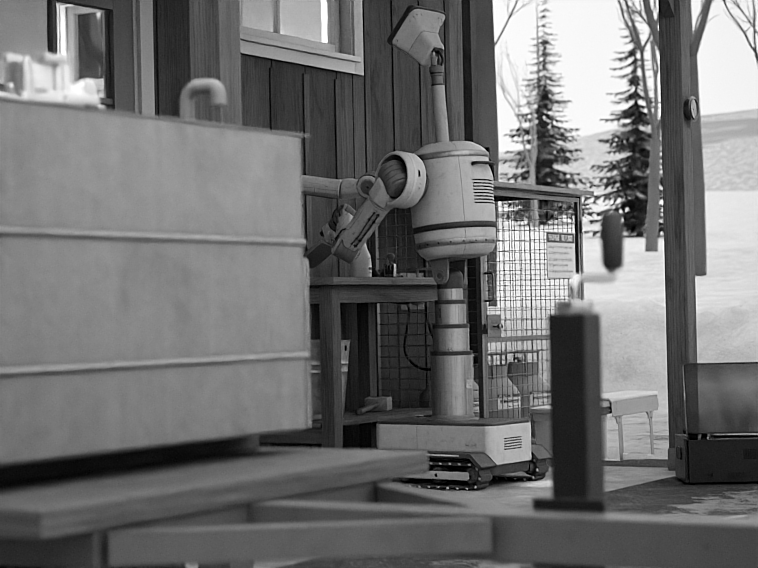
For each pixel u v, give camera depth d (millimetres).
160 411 2666
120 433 2588
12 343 2405
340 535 2311
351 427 8293
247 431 2849
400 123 8735
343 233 7236
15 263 2414
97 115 2564
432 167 7070
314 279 7184
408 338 8368
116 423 2581
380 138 8575
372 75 8529
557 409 2385
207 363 2757
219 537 2291
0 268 2390
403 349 8689
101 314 2560
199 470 2695
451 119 9162
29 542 2326
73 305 2510
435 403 7159
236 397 2827
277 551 2300
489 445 6929
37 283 2450
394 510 2433
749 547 2184
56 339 2479
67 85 2959
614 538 2272
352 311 8326
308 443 7992
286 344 2947
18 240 2420
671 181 7525
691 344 7513
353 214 7607
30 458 2429
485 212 7088
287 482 2621
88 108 2541
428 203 7072
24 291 2428
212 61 4800
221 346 2797
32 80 2914
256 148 2890
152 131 2668
